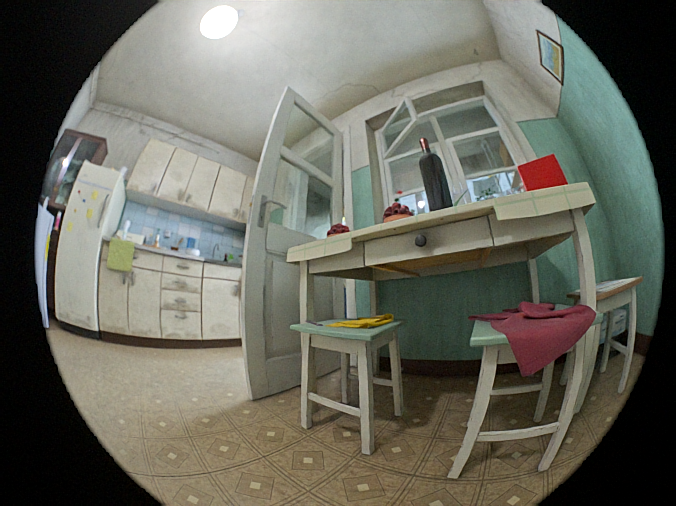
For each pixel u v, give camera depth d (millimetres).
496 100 953
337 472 292
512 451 185
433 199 504
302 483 232
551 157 300
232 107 1564
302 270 792
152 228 1344
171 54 517
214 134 1889
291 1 507
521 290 769
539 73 447
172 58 573
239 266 1718
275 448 373
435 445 365
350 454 380
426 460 303
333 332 526
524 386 339
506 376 673
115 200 742
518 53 493
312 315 761
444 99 1318
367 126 1721
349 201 1591
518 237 369
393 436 463
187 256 1288
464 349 898
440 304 1046
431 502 128
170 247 1524
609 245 367
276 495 164
